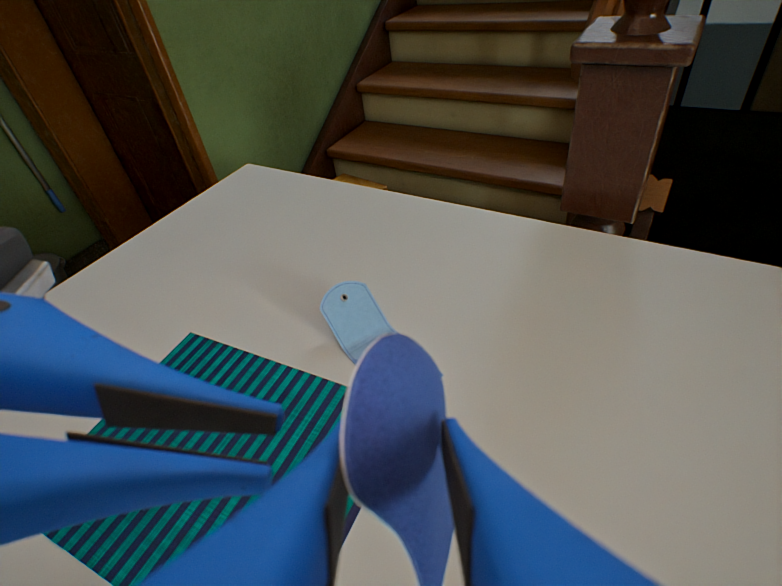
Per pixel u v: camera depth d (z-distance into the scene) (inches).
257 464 4.63
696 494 17.25
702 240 186.28
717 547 15.88
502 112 68.96
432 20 76.29
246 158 64.24
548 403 20.94
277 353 25.41
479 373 22.68
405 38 81.40
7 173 78.28
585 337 23.55
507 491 3.30
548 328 24.31
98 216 89.88
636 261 27.40
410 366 4.78
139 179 89.42
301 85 69.55
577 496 17.73
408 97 75.80
